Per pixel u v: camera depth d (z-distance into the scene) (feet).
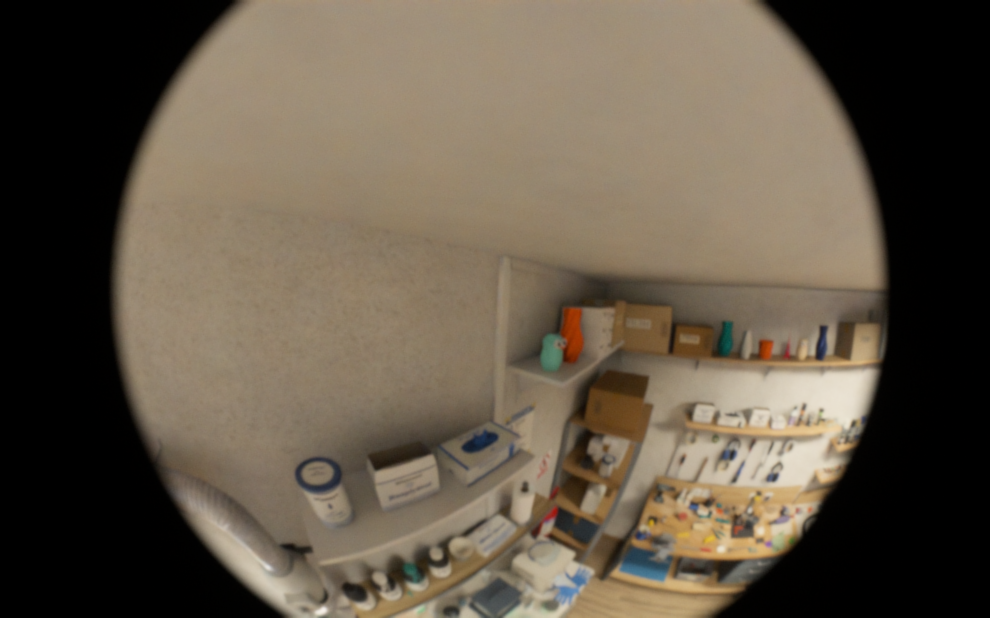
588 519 3.233
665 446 3.961
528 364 2.704
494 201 1.020
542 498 2.971
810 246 0.513
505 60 0.284
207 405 0.475
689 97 0.252
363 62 0.243
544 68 0.296
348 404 1.323
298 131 0.382
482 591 1.310
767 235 0.702
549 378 2.229
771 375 2.364
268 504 0.575
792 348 2.025
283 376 0.986
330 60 0.207
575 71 0.290
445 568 1.271
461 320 2.135
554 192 0.872
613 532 4.093
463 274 2.138
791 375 1.915
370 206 1.065
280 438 0.874
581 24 0.181
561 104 0.392
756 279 2.115
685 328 3.544
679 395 4.016
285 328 1.028
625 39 0.185
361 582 0.774
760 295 2.825
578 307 3.249
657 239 1.311
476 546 1.790
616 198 0.839
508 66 0.299
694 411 3.428
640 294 4.997
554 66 0.287
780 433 1.517
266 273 0.929
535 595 1.472
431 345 1.891
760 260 1.182
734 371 3.125
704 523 1.891
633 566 2.318
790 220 0.448
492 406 2.451
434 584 1.101
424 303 1.837
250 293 0.844
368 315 1.482
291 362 1.042
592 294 4.763
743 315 3.127
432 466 1.256
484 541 1.884
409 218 1.301
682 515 2.450
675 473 3.491
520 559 2.041
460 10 0.170
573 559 3.225
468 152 0.621
